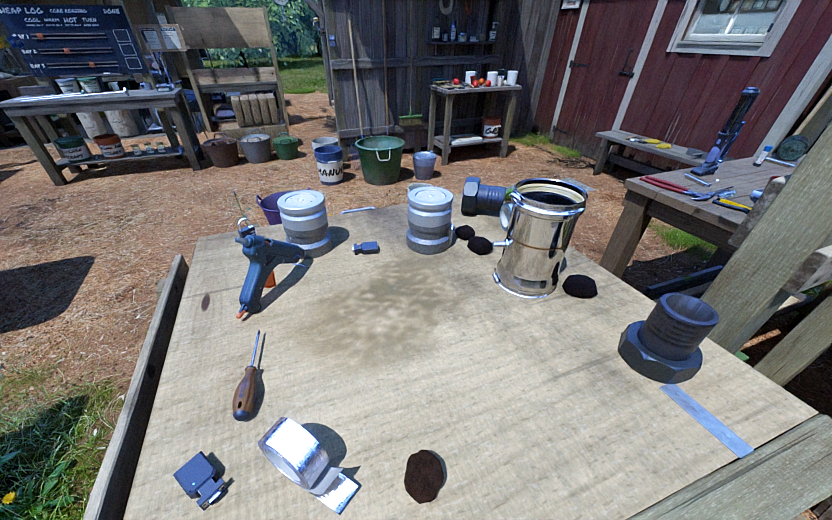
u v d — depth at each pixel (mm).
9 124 5075
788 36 2544
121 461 506
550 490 428
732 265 653
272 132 4584
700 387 549
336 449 472
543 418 507
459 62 4084
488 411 517
